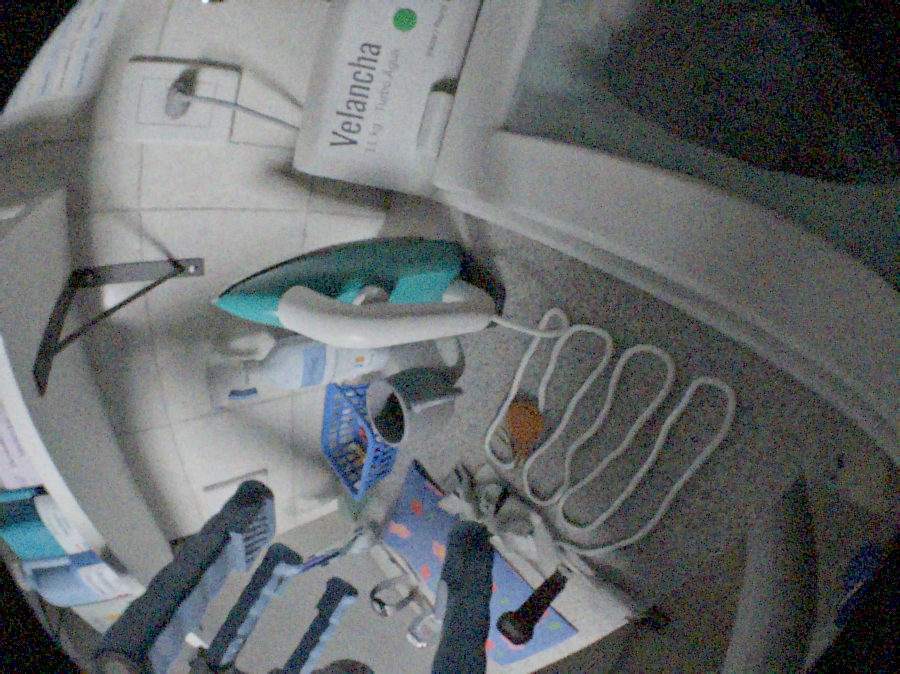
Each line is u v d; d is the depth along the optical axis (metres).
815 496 0.592
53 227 0.168
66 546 0.199
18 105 0.088
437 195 0.333
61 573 0.207
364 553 0.716
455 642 0.085
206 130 0.259
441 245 0.362
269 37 0.253
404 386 0.381
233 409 0.459
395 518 0.554
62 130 0.158
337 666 0.372
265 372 0.390
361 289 0.282
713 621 0.830
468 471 0.430
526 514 0.358
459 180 0.260
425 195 0.330
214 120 0.259
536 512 0.359
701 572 0.893
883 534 0.333
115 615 0.290
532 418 0.332
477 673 0.073
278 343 0.400
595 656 0.906
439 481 0.477
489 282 0.350
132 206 0.252
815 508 0.611
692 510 0.234
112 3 0.113
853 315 0.094
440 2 0.227
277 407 0.519
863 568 0.322
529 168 0.215
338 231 0.443
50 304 0.166
